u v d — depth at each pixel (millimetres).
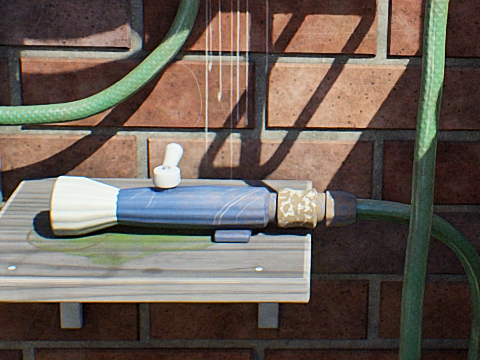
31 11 982
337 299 1077
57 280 826
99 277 832
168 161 910
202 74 1007
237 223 898
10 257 858
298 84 1017
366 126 1032
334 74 1017
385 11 1009
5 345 1069
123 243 890
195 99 1013
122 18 989
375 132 1039
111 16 988
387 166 1044
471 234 1070
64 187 885
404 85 1025
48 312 1059
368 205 913
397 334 1092
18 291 825
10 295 826
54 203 876
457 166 1049
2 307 1055
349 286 1075
